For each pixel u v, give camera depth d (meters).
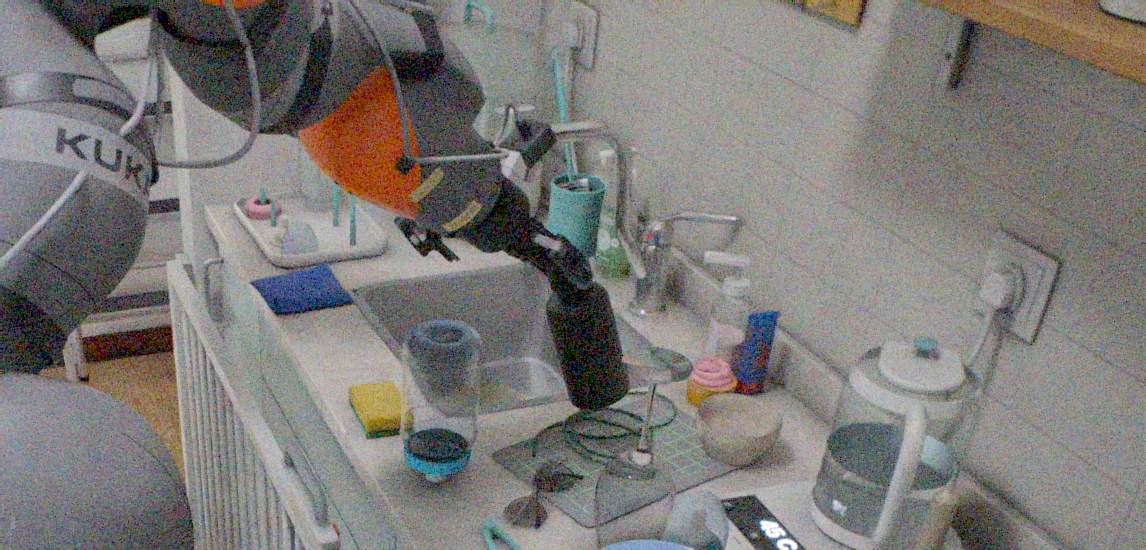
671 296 1.868
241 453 1.930
